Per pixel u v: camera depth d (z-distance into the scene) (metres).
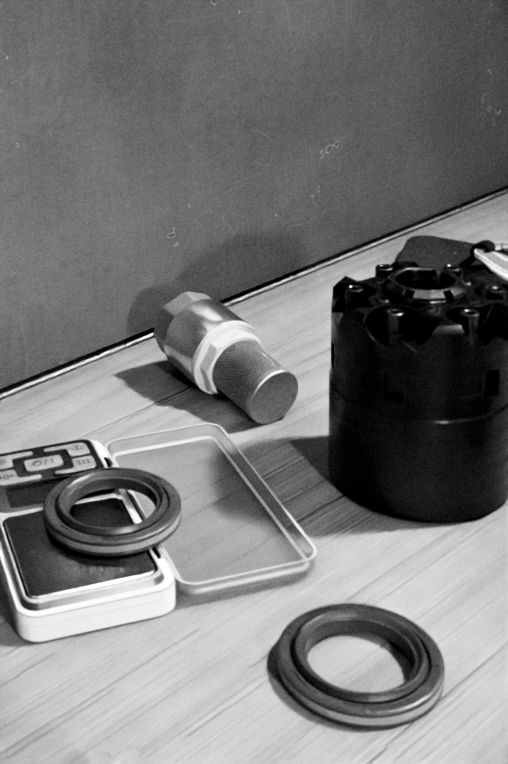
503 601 0.424
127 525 0.443
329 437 0.507
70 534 0.443
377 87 0.766
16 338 0.605
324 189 0.750
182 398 0.593
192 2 0.640
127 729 0.373
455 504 0.469
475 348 0.450
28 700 0.388
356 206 0.776
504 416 0.467
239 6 0.665
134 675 0.397
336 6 0.722
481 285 0.496
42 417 0.582
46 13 0.576
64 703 0.386
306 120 0.725
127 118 0.626
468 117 0.844
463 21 0.816
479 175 0.869
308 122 0.726
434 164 0.827
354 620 0.409
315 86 0.724
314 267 0.761
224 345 0.573
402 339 0.463
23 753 0.365
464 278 0.495
